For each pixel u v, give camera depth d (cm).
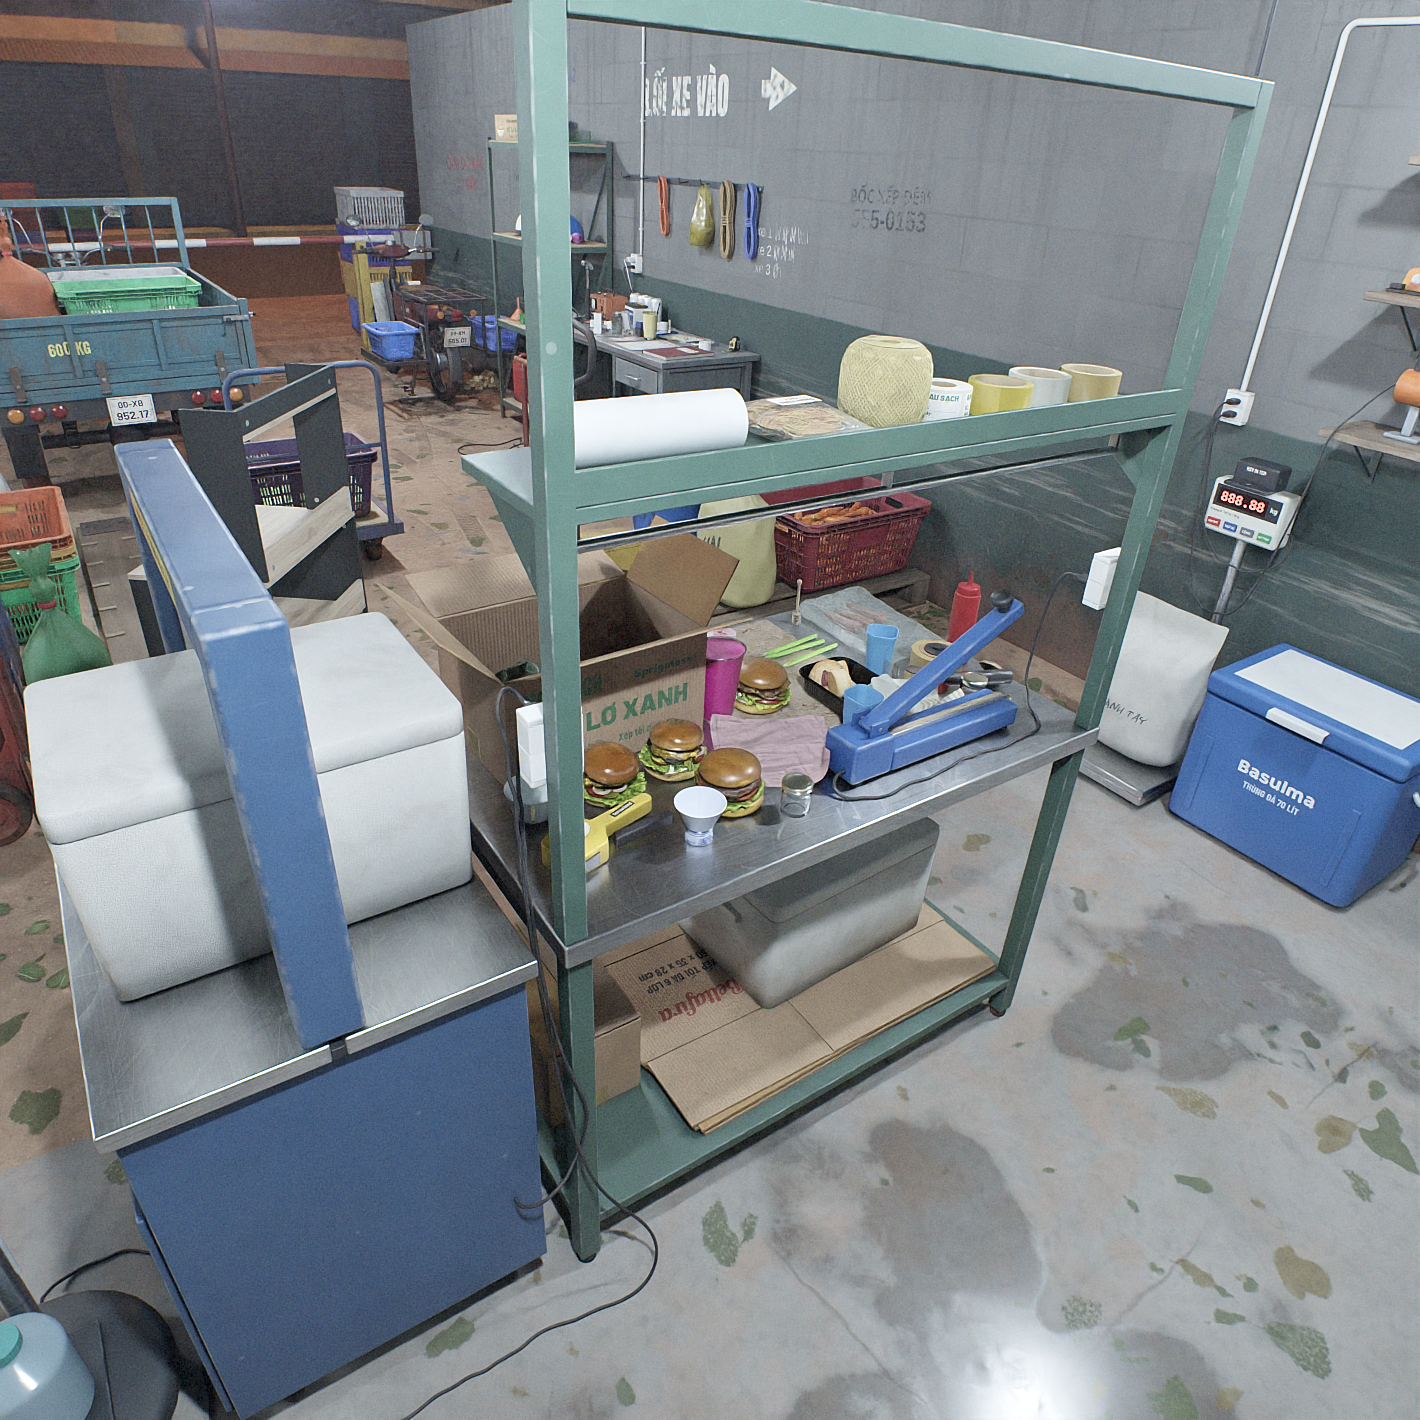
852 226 426.7
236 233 1753.4
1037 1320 170.6
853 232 427.3
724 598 393.3
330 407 260.5
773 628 223.6
